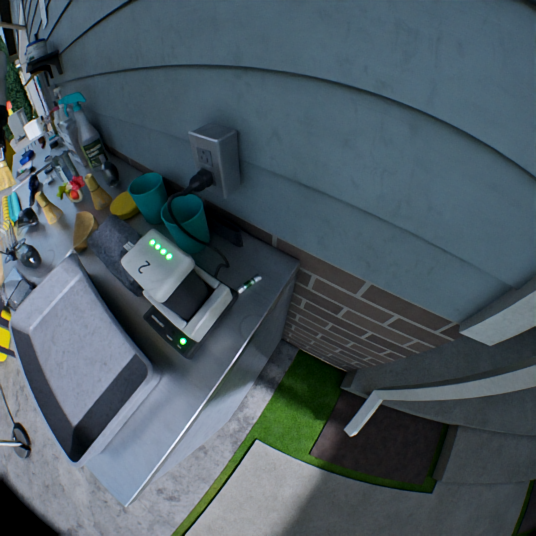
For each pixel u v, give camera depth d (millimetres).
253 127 290
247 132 300
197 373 274
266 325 422
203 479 512
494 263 221
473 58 114
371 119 210
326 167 276
